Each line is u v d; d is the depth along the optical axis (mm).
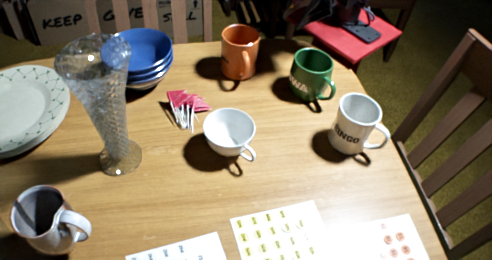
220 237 566
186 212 592
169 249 552
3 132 666
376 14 2078
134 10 2030
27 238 447
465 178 1549
